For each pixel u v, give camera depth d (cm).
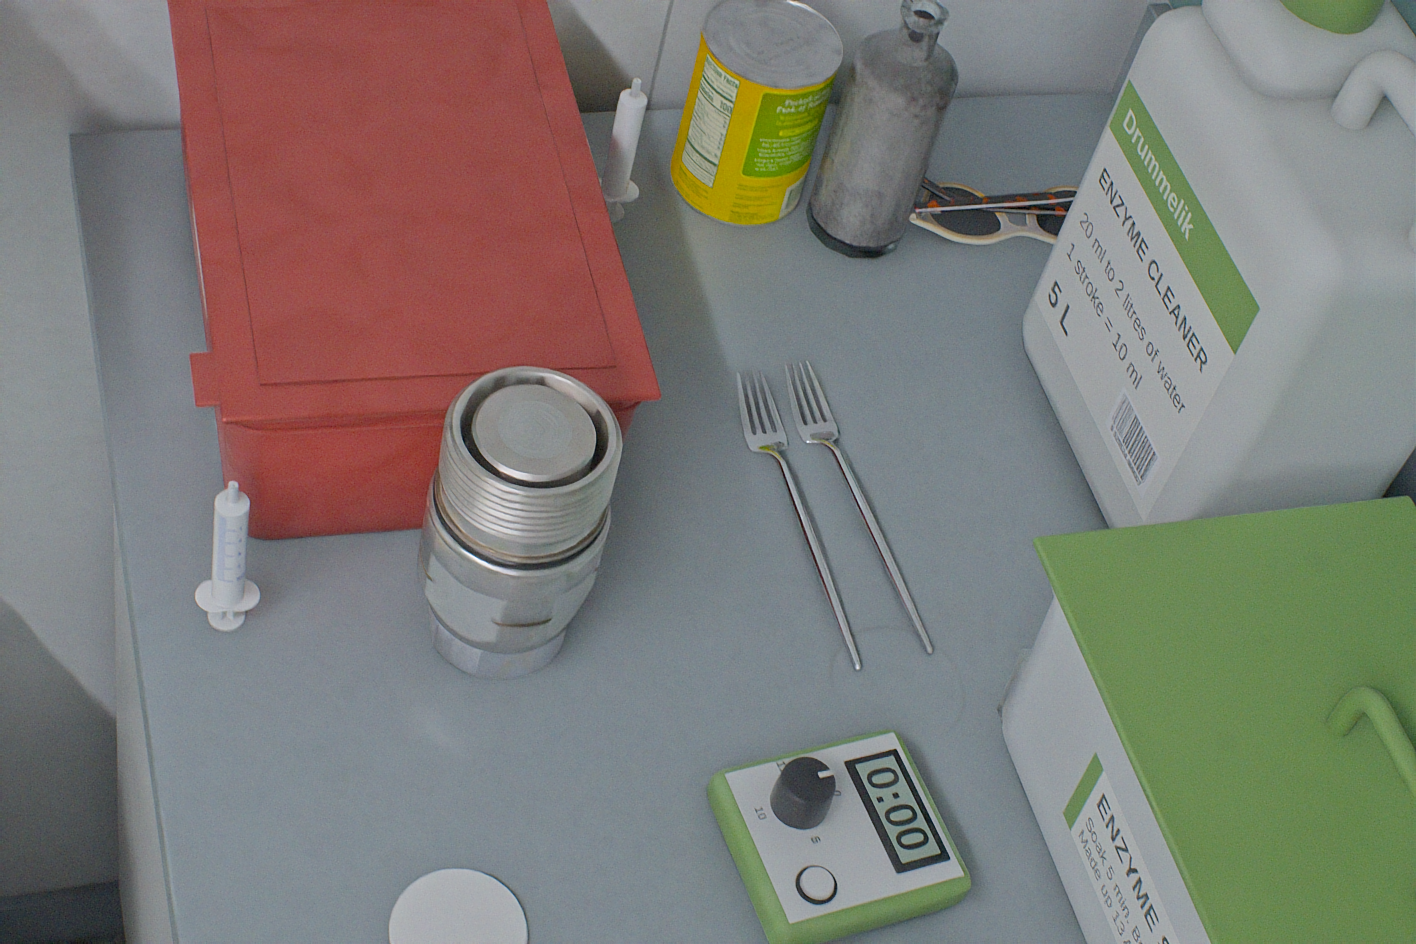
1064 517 112.0
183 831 91.1
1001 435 114.9
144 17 114.2
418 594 101.2
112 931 183.2
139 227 112.7
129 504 101.3
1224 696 90.8
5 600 147.9
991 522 110.8
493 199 104.4
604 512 93.7
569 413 91.7
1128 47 136.1
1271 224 94.8
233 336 95.9
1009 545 110.0
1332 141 97.7
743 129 116.3
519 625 94.5
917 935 94.6
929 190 124.3
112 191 114.0
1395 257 93.9
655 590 103.9
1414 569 97.6
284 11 110.3
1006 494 112.3
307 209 101.6
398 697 97.3
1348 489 106.0
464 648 97.4
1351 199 95.2
